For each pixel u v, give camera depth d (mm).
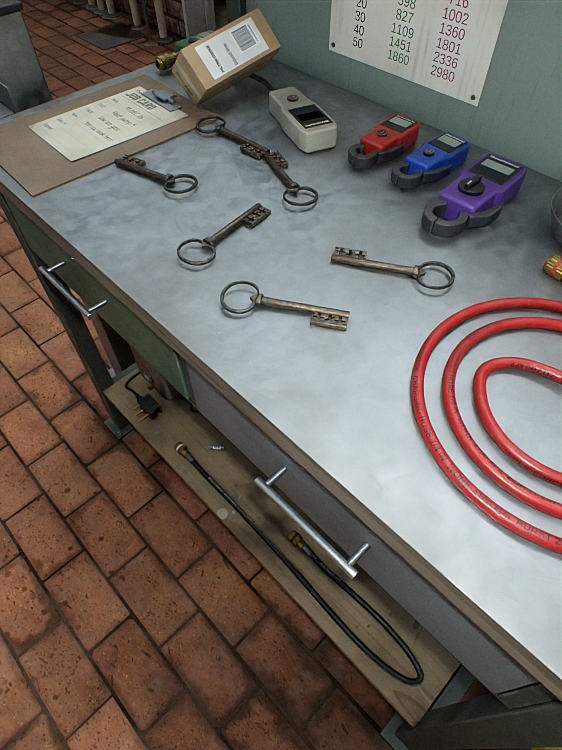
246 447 626
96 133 785
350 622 963
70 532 1277
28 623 1148
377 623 961
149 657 1105
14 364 1610
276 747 1006
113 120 811
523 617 364
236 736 1018
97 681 1078
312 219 653
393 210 664
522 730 489
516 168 661
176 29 3244
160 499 1329
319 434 458
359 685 1071
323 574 1017
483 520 408
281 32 932
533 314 547
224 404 592
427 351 502
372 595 992
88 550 1249
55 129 794
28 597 1182
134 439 1440
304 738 1017
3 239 2000
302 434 458
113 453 1413
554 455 443
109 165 736
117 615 1157
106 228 645
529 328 535
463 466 437
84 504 1324
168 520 1294
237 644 1121
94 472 1378
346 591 990
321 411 473
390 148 718
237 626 1142
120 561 1232
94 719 1036
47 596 1184
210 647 1116
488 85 718
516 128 724
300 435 457
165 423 1237
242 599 1177
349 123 807
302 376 498
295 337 529
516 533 396
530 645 352
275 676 1082
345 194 687
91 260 607
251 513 1096
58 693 1065
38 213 665
